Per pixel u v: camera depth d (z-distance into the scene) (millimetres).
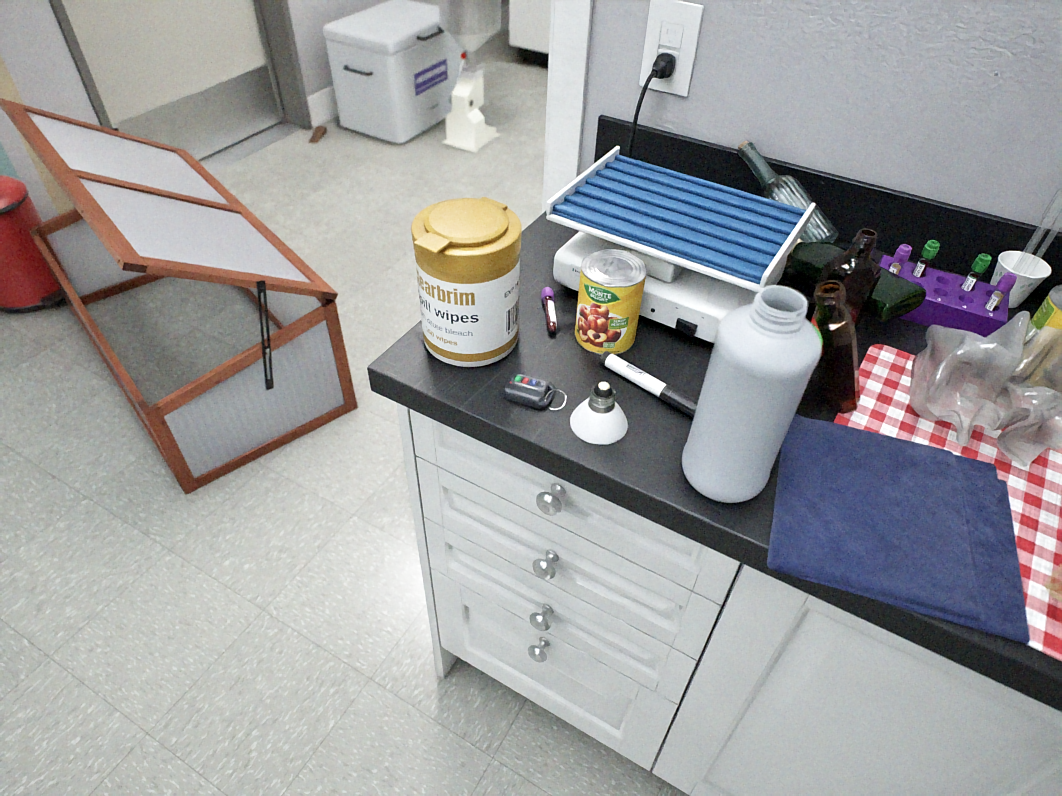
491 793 1313
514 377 794
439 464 942
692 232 835
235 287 2425
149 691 1428
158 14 2681
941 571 627
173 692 1428
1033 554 653
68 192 1558
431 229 724
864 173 991
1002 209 931
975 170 920
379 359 823
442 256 710
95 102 2445
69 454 1867
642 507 709
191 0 2774
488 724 1403
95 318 2279
